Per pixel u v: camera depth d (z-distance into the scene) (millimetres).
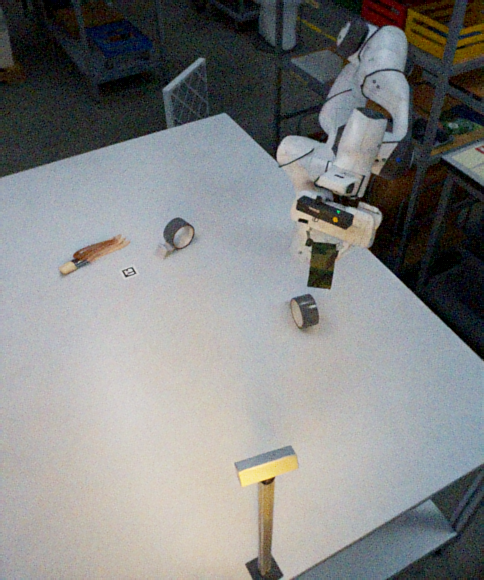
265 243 1891
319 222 1279
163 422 1432
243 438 1397
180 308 1698
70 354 1586
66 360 1572
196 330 1638
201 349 1590
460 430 1399
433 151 2450
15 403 1477
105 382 1519
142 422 1433
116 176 2171
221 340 1611
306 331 1628
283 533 1235
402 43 1378
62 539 1233
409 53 1493
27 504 1289
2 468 1351
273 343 1600
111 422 1434
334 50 3165
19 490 1312
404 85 1338
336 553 1216
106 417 1445
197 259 1843
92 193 2100
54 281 1786
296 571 1180
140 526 1251
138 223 1975
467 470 1326
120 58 4534
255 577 1162
